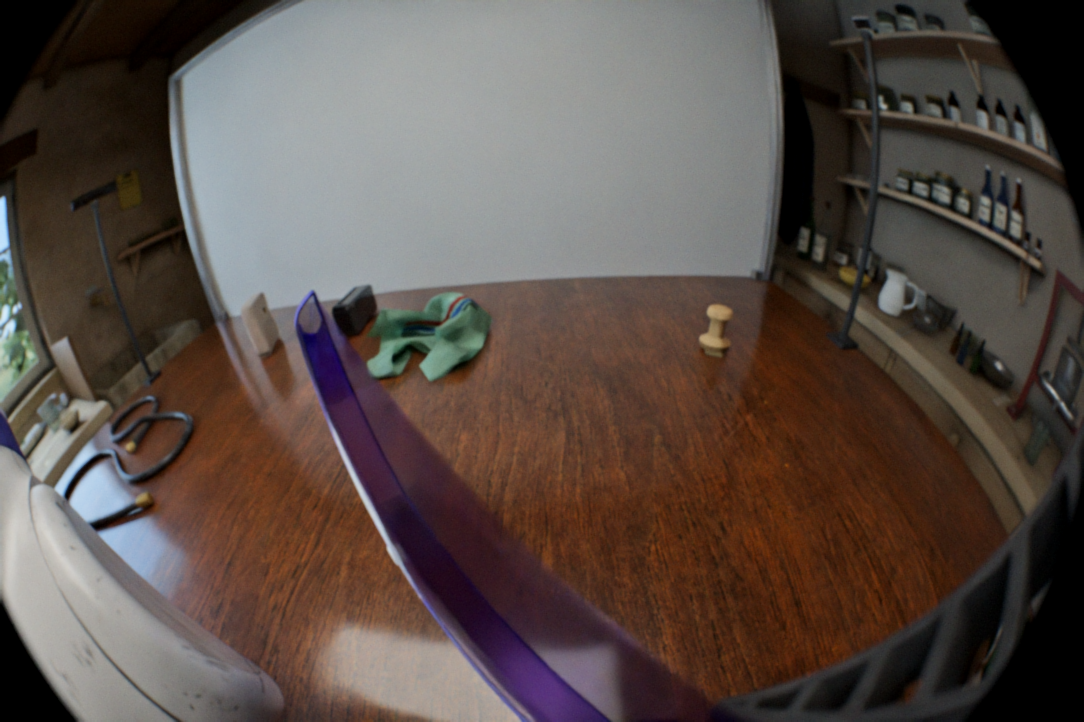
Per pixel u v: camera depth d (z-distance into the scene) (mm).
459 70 661
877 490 270
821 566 225
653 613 237
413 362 624
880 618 147
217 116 643
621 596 256
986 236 318
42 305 424
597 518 332
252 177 771
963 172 369
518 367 584
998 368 338
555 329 690
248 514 333
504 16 580
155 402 536
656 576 267
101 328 811
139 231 988
